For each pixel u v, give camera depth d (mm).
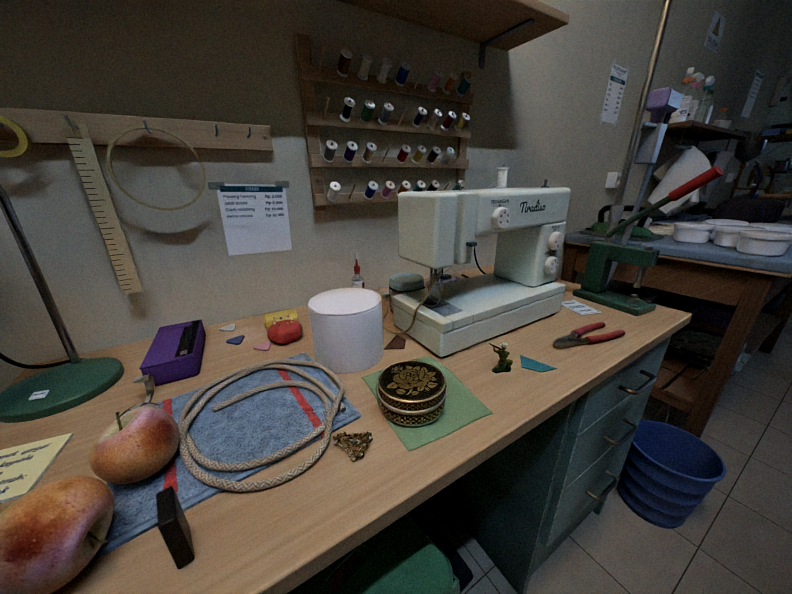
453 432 384
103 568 252
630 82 1330
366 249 886
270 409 423
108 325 621
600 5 1088
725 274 1002
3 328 542
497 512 804
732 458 1175
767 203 1540
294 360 523
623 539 919
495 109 980
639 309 691
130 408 407
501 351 499
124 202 577
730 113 2060
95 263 581
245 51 603
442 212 468
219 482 310
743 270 946
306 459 350
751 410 1415
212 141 605
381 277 945
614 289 1926
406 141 848
